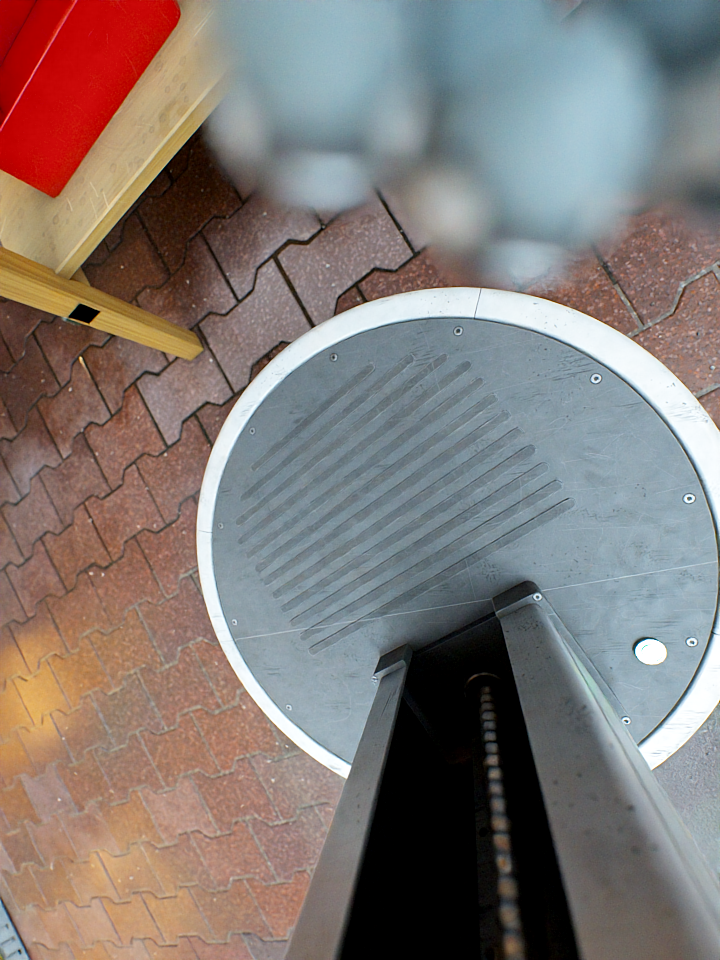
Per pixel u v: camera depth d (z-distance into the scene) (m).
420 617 0.325
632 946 0.085
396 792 0.232
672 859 0.097
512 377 0.280
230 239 0.622
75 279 0.454
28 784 1.021
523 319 0.272
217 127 0.606
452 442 0.299
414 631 0.329
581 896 0.099
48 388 0.805
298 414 0.340
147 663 0.806
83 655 0.873
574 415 0.270
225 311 0.642
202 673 0.759
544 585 0.290
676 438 0.254
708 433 0.245
